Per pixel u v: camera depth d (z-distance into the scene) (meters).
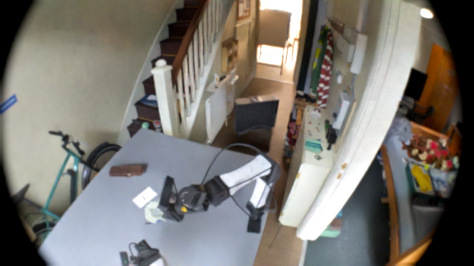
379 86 0.786
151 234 0.906
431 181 1.369
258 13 3.766
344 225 1.736
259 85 4.292
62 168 1.185
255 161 0.747
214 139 2.858
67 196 1.511
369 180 2.206
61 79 1.320
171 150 1.439
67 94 1.425
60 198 1.415
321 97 2.005
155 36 2.494
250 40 3.806
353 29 1.039
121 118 2.252
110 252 0.770
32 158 1.096
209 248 0.875
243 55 3.537
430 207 1.129
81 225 0.854
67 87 1.409
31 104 1.047
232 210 1.068
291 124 2.401
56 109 1.328
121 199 1.061
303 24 3.596
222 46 2.459
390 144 2.170
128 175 1.184
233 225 0.990
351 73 1.213
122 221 0.941
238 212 1.058
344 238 1.610
